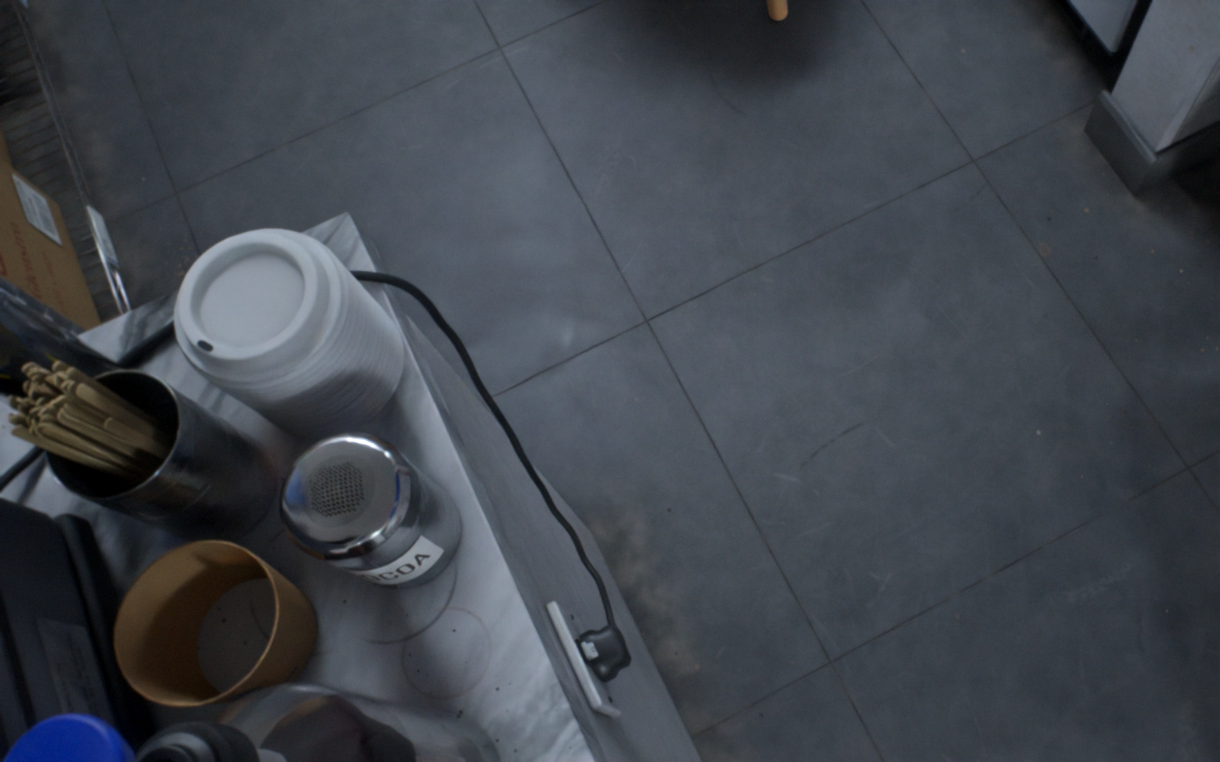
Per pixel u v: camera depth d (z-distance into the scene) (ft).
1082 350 5.281
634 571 5.016
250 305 1.856
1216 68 4.725
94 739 0.936
